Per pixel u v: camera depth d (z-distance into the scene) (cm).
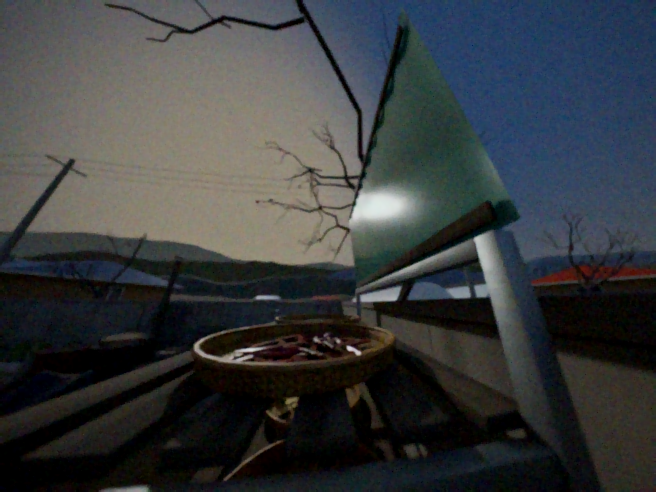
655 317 12.6
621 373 14.7
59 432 14.1
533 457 12.3
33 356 202.2
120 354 188.7
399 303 62.8
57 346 211.2
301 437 13.0
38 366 186.1
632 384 14.1
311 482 10.9
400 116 42.6
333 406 17.1
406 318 59.0
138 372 24.1
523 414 15.0
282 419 56.2
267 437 48.9
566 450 12.2
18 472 10.1
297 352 30.8
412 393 19.3
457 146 25.7
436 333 42.3
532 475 11.8
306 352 28.6
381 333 41.7
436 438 14.1
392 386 21.1
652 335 12.7
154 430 14.3
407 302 56.6
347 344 36.3
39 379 97.0
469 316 31.2
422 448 45.1
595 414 16.0
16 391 90.1
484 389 19.6
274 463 39.9
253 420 14.9
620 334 14.3
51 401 16.5
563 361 18.7
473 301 30.5
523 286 16.8
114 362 184.3
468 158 23.8
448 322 38.2
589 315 16.2
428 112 31.6
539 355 14.6
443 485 11.0
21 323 236.0
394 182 48.4
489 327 28.2
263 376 17.9
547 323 19.6
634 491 13.5
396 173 47.5
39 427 13.1
